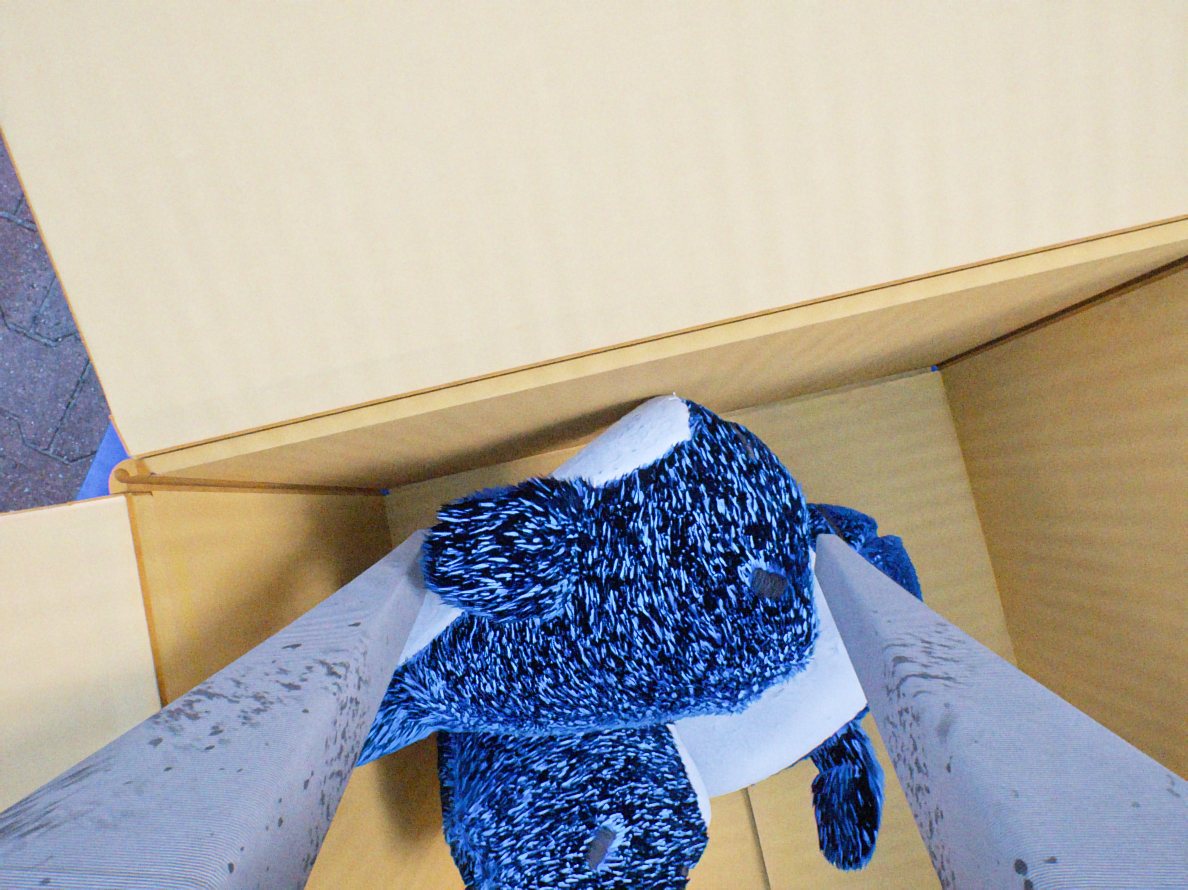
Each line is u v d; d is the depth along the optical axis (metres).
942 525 0.266
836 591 0.150
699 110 0.118
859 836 0.199
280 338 0.126
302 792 0.099
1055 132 0.121
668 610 0.156
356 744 0.120
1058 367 0.202
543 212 0.122
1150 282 0.163
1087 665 0.220
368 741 0.167
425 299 0.125
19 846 0.082
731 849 0.261
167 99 0.115
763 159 0.121
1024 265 0.131
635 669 0.160
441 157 0.119
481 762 0.190
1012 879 0.081
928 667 0.115
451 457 0.220
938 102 0.119
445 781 0.197
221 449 0.135
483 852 0.179
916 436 0.269
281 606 0.181
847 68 0.117
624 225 0.123
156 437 0.130
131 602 0.131
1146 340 0.168
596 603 0.157
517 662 0.163
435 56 0.115
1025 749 0.096
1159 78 0.119
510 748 0.190
